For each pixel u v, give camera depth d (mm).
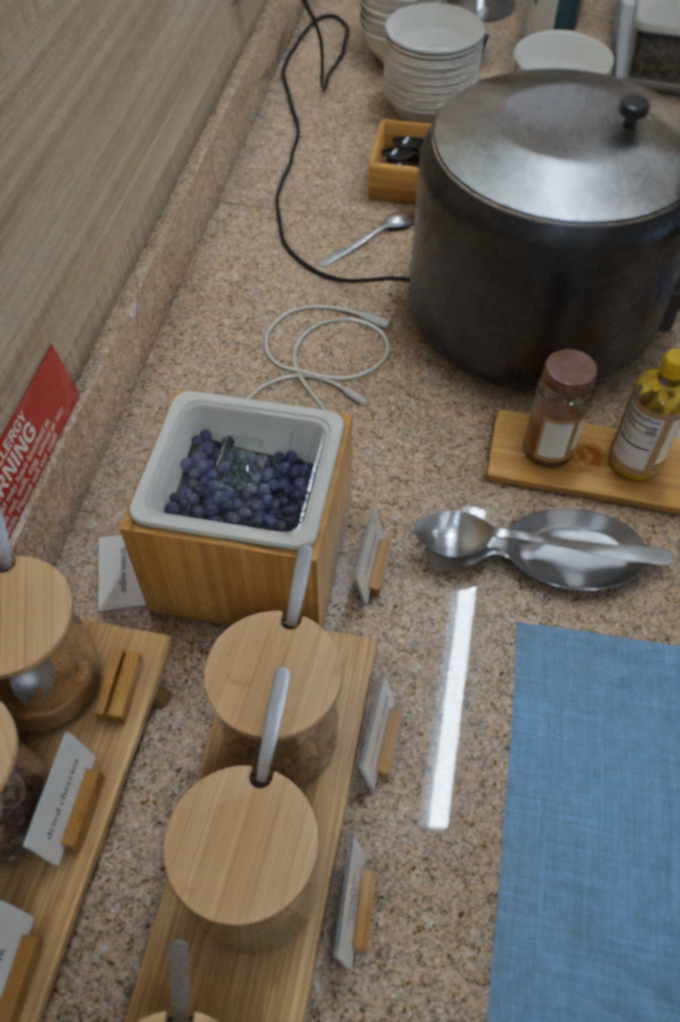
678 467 1035
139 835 805
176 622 932
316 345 1172
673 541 992
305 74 1567
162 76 1111
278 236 1305
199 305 1218
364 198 1358
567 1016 721
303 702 693
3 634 702
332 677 706
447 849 798
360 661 860
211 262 1270
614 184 929
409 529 1001
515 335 1032
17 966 668
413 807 820
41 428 914
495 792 828
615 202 921
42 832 699
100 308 1034
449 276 1031
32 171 834
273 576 827
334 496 846
